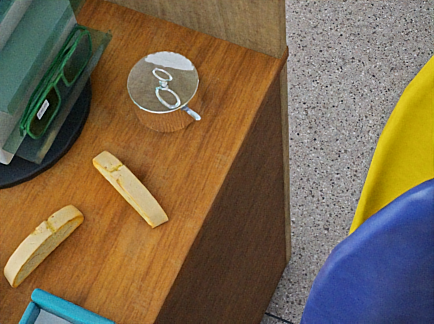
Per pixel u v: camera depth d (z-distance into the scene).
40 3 0.994
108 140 1.136
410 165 0.676
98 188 1.111
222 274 1.306
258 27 1.121
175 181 1.106
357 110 1.959
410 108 0.604
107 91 1.164
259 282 1.613
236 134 1.125
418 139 0.636
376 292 0.558
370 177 0.713
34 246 1.045
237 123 1.131
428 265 0.514
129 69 1.175
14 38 0.969
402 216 0.479
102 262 1.072
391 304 0.564
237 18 1.123
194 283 1.170
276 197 1.478
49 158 1.120
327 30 2.046
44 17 1.014
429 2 2.056
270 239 1.562
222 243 1.236
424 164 0.660
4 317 1.053
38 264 1.073
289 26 2.058
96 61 1.184
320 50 2.026
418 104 0.597
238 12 1.110
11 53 0.975
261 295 1.683
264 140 1.252
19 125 1.051
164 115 1.092
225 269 1.313
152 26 1.199
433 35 2.020
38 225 1.097
